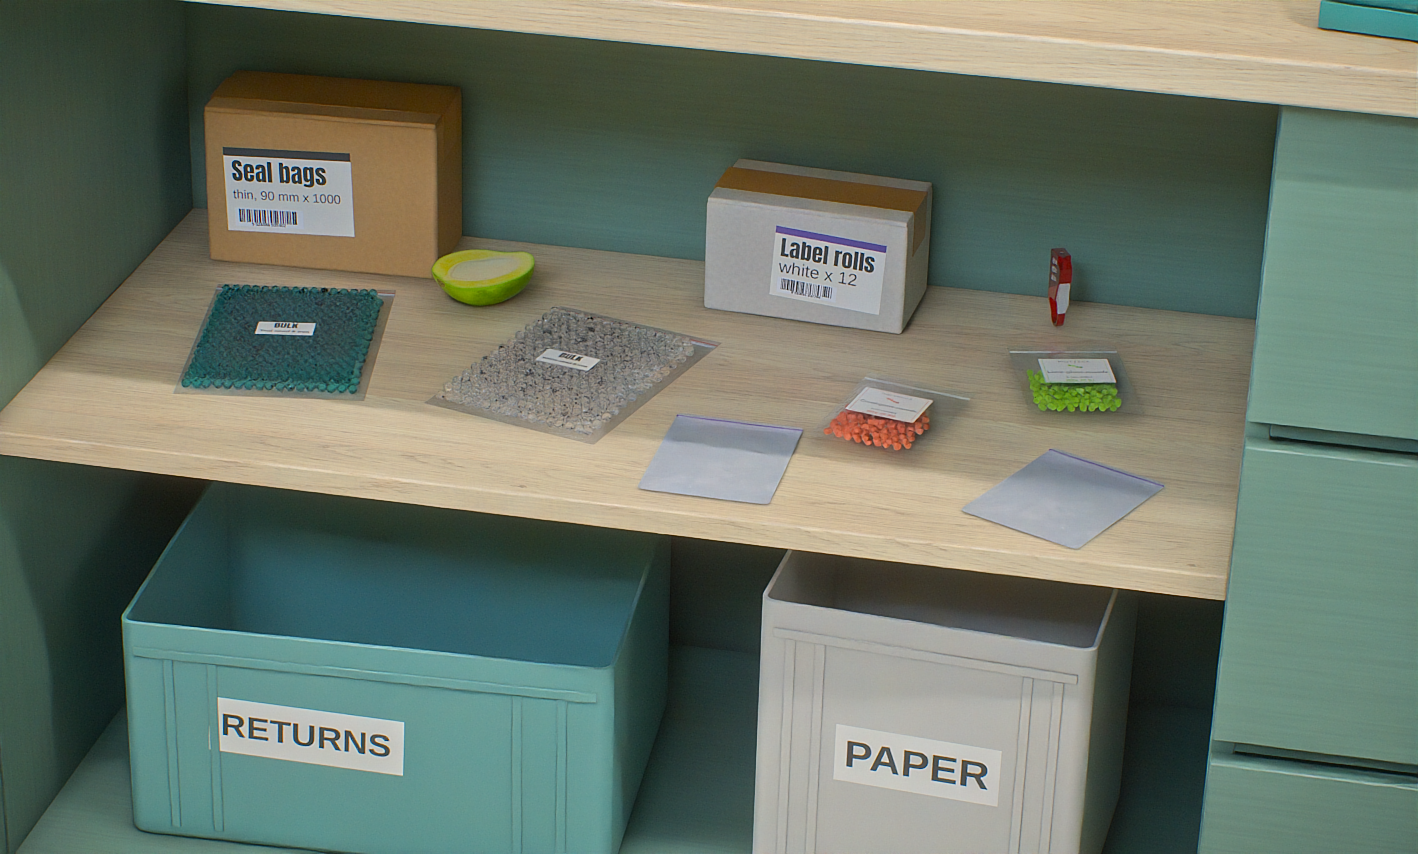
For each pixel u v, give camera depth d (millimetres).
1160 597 2900
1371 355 2224
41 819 2718
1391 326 2213
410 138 2737
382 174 2755
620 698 2623
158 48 2789
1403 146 2157
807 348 2687
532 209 2859
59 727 2740
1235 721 2365
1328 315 2218
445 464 2476
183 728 2651
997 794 2530
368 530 2888
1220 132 2706
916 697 2513
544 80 2805
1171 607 2902
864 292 2707
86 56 2628
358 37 2822
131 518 2857
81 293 2678
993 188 2767
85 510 2743
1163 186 2736
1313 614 2316
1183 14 2194
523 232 2870
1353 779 2368
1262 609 2322
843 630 2506
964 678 2495
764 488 2456
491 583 2893
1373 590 2299
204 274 2788
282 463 2469
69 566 2721
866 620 2497
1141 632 2918
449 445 2505
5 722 2619
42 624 2675
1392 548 2282
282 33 2835
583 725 2594
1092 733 2511
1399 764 2375
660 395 2597
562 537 2863
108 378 2595
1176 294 2775
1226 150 2712
